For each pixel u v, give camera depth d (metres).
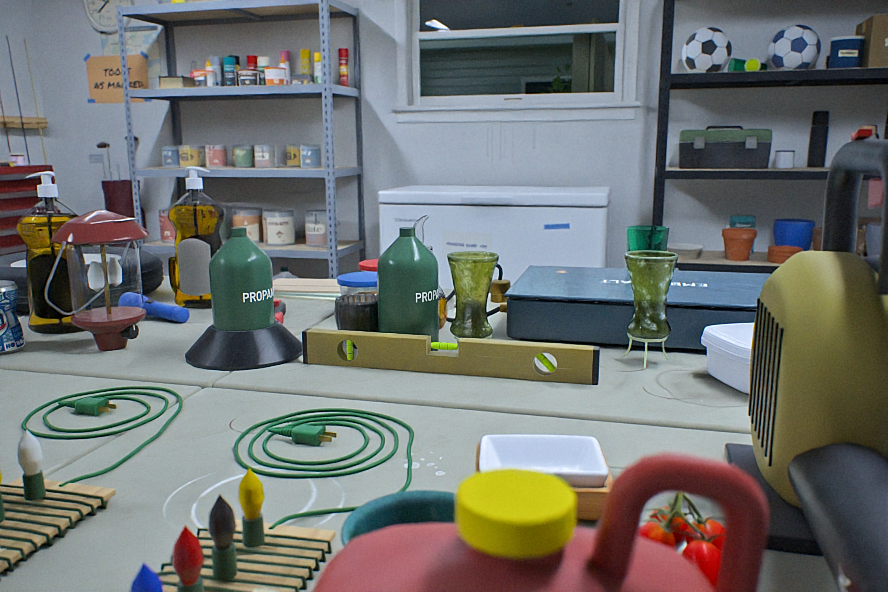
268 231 4.013
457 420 0.903
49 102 4.637
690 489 0.306
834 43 3.178
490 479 0.332
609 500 0.314
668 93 3.280
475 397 0.984
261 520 0.591
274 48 4.186
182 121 4.425
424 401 0.974
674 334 1.175
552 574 0.307
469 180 4.048
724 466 0.308
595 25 3.770
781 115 3.589
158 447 0.828
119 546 0.624
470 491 0.321
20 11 4.453
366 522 0.543
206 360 1.119
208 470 0.769
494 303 1.559
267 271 1.155
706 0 3.574
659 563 0.343
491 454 0.707
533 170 3.948
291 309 1.516
